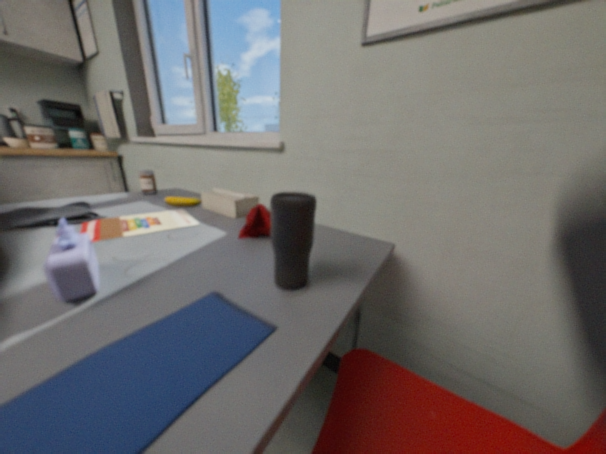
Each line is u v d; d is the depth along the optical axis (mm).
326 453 396
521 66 458
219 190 876
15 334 272
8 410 194
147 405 204
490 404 658
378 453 398
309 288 400
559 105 442
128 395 211
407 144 613
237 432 190
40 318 298
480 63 492
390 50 581
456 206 584
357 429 429
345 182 747
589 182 445
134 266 438
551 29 425
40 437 178
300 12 691
